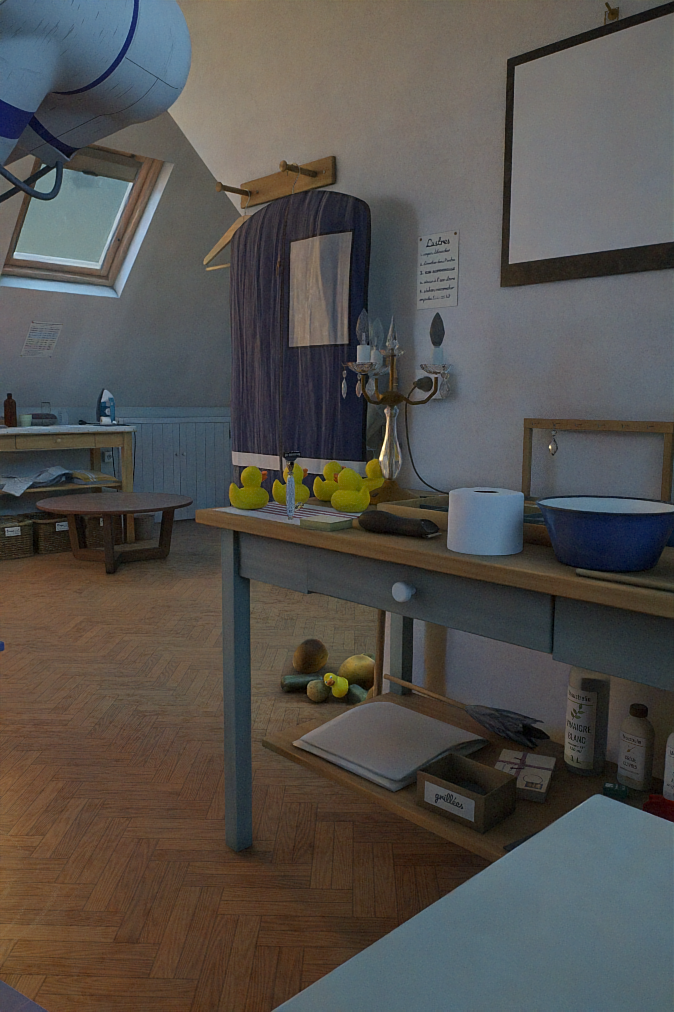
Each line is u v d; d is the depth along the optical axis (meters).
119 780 2.043
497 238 1.833
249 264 2.292
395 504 1.552
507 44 1.769
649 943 0.346
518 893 0.382
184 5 2.630
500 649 1.928
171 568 4.631
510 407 1.848
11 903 1.534
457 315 1.935
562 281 1.724
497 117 1.805
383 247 2.088
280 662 2.981
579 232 1.675
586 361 1.700
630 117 1.574
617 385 1.654
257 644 3.200
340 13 2.126
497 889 0.385
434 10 1.904
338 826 1.830
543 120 1.713
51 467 5.324
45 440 4.958
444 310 1.962
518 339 1.817
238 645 1.665
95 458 5.669
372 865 1.676
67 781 2.034
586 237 1.665
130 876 1.628
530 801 1.511
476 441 1.927
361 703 2.000
